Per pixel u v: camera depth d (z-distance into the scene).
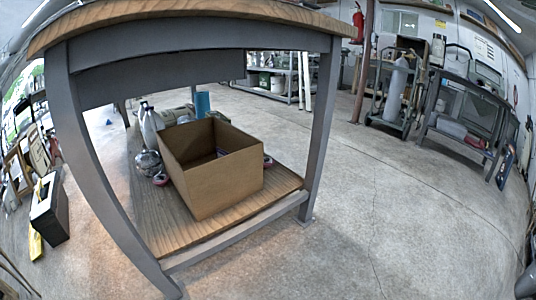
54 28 0.095
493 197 0.885
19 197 0.612
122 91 0.359
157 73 0.395
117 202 0.328
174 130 0.818
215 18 0.287
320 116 0.626
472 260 0.525
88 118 2.553
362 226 0.865
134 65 0.352
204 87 4.216
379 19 3.185
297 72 2.580
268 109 2.562
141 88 0.386
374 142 1.735
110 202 0.292
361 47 3.803
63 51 0.145
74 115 0.201
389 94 1.767
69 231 0.680
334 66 0.534
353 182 1.184
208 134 0.952
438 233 0.754
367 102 3.312
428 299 0.465
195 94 1.218
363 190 1.111
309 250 0.764
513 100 1.152
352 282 0.617
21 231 0.427
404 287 0.552
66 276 0.449
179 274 0.638
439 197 1.004
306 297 0.581
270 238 0.823
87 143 0.240
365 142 1.727
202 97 1.228
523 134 0.985
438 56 2.370
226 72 0.509
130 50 0.228
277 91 3.083
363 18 1.614
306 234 0.841
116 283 0.538
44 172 0.950
